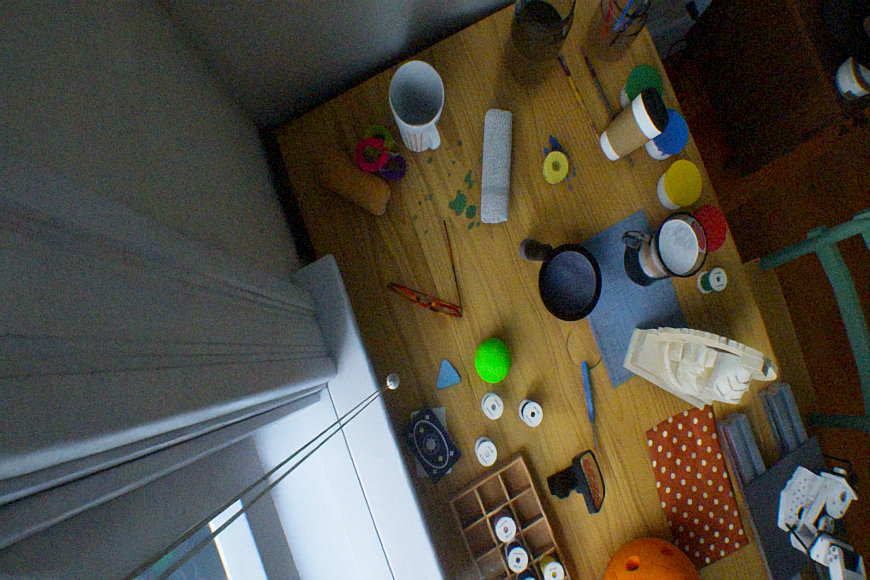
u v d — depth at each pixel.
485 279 0.866
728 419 0.831
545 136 0.886
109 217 0.270
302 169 0.880
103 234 0.259
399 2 0.797
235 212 0.594
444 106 0.890
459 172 0.880
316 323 0.741
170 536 0.331
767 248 1.623
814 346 1.598
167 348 0.294
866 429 0.981
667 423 0.847
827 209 1.635
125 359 0.245
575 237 0.872
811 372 1.591
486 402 0.806
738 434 0.806
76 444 0.190
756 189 1.639
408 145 0.865
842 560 0.646
